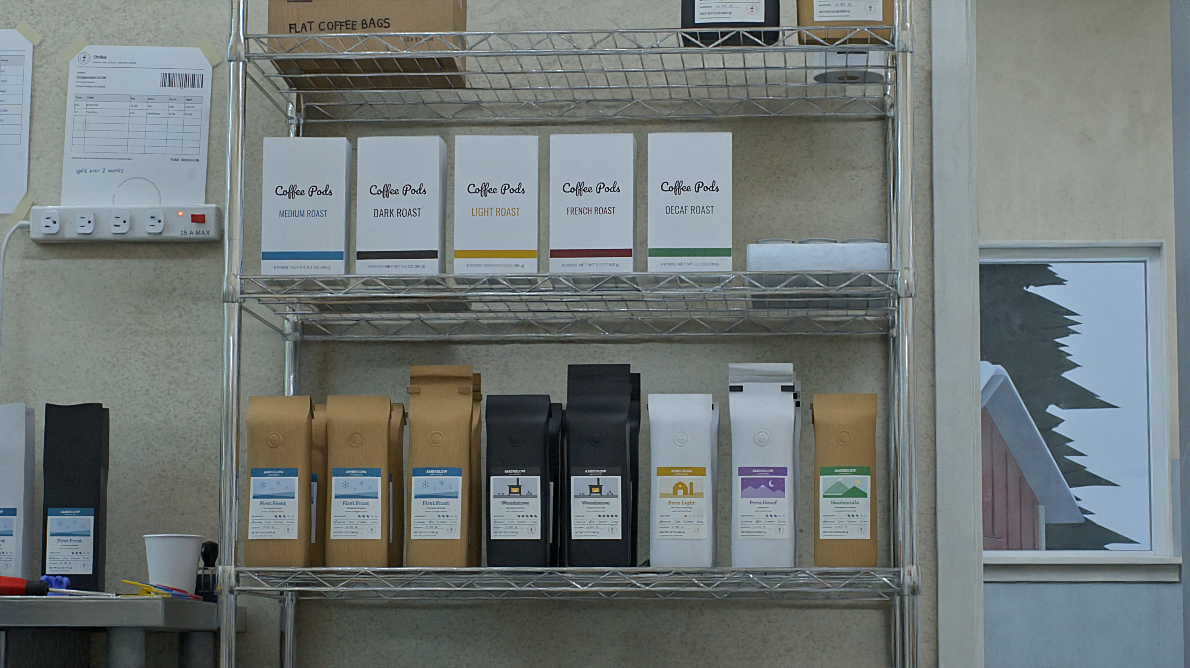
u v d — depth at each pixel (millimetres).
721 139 3650
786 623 3960
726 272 3575
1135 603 8432
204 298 4083
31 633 3652
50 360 4090
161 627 3623
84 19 4148
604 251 3643
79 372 4084
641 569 3537
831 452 3583
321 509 3739
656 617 3975
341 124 4098
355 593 4013
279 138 3695
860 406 3603
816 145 4039
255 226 4090
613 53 3732
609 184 3653
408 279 3663
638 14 4083
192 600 3671
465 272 3652
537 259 3655
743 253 4028
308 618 4014
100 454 3950
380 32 3795
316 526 3733
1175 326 8522
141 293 4091
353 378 4051
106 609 3497
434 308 3950
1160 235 8559
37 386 4087
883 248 3601
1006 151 8627
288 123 4073
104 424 3991
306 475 3649
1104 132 8610
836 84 3925
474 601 3998
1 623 3506
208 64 4124
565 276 3591
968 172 4004
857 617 3953
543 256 4051
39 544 4058
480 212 3661
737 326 4016
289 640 3984
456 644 3993
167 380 4073
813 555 3968
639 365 4021
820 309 3889
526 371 4032
